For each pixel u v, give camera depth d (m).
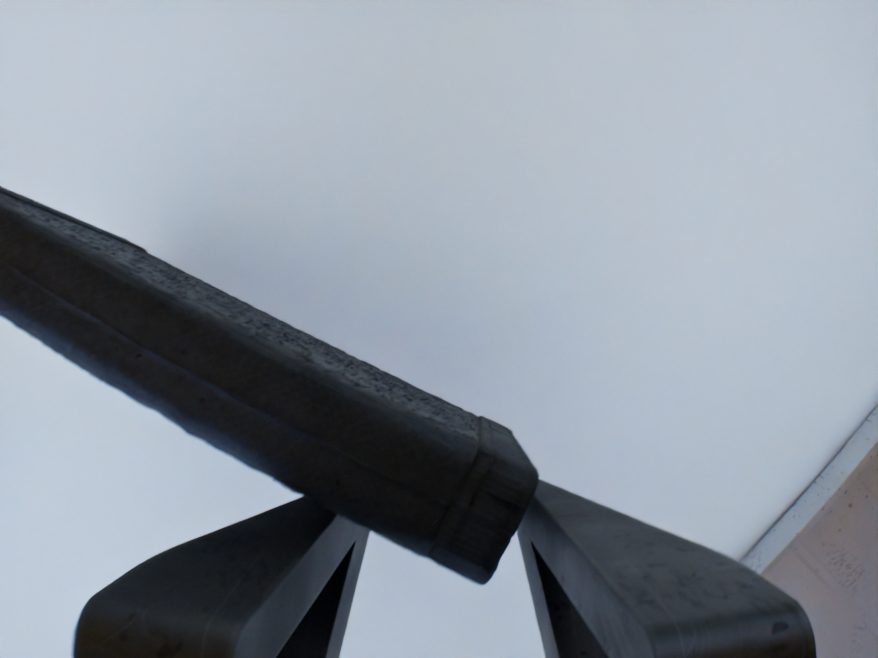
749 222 0.211
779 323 0.214
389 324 0.217
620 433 0.218
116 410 0.221
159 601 0.071
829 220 0.211
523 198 0.213
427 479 0.096
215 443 0.100
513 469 0.097
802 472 0.218
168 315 0.101
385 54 0.210
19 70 0.212
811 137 0.209
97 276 0.103
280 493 0.222
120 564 0.226
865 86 0.206
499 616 0.224
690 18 0.206
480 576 0.095
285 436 0.098
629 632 0.072
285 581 0.083
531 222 0.213
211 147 0.213
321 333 0.217
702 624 0.068
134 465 0.222
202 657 0.065
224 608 0.072
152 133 0.213
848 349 0.214
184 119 0.213
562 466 0.219
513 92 0.210
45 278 0.103
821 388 0.215
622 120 0.210
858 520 0.201
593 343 0.216
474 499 0.095
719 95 0.208
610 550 0.092
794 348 0.214
